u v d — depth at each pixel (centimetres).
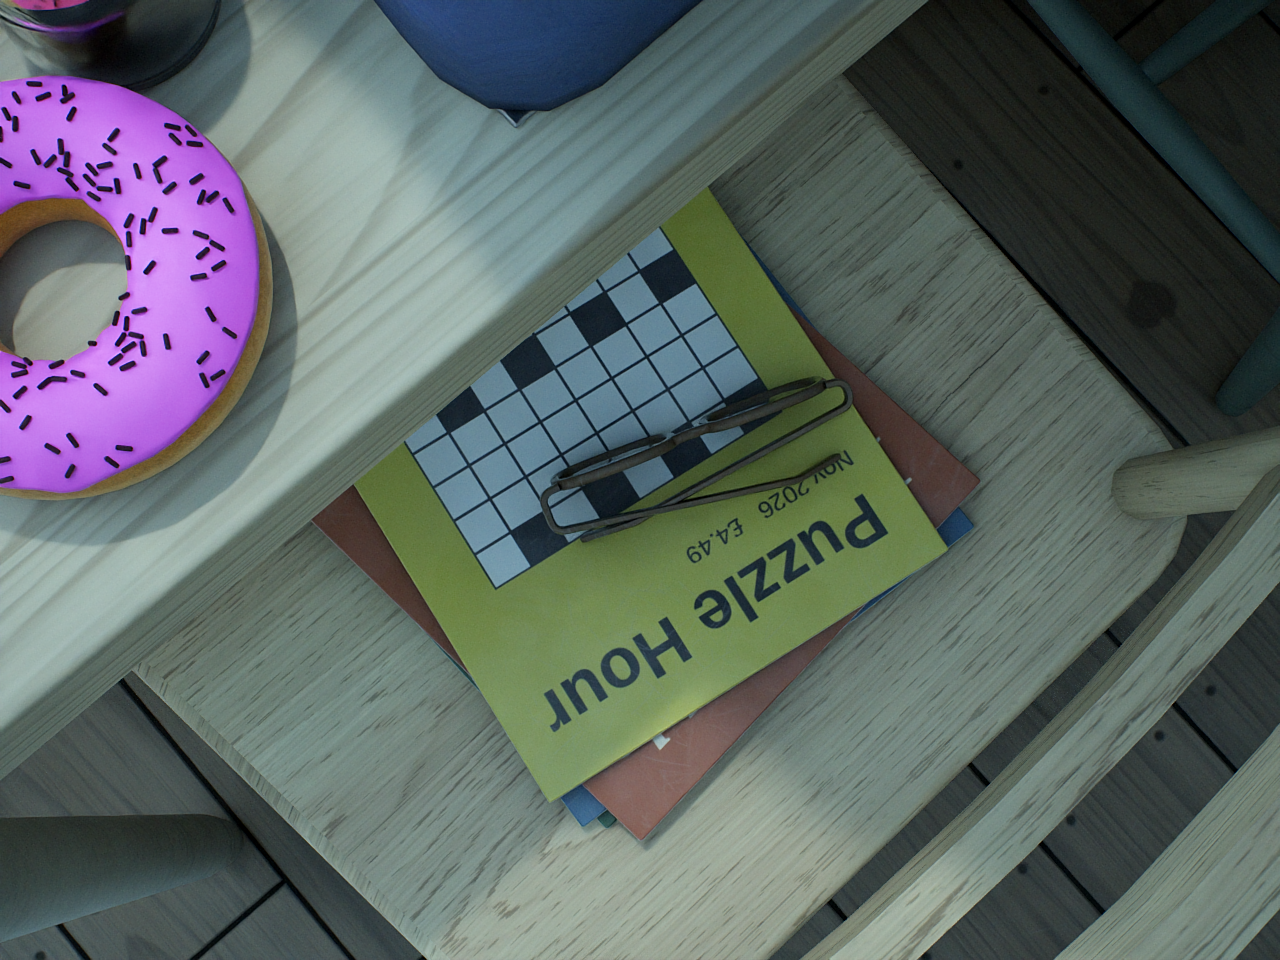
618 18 40.1
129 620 41.5
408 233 43.0
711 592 69.6
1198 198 121.3
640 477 70.4
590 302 71.6
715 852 69.9
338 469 43.6
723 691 69.0
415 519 70.1
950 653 71.2
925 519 70.1
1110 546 71.9
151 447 39.2
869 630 71.4
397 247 42.9
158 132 40.0
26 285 42.7
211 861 104.6
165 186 39.6
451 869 69.8
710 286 71.7
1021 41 123.2
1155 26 123.4
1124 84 103.8
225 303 39.4
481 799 70.3
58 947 113.0
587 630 69.4
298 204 43.1
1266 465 59.1
